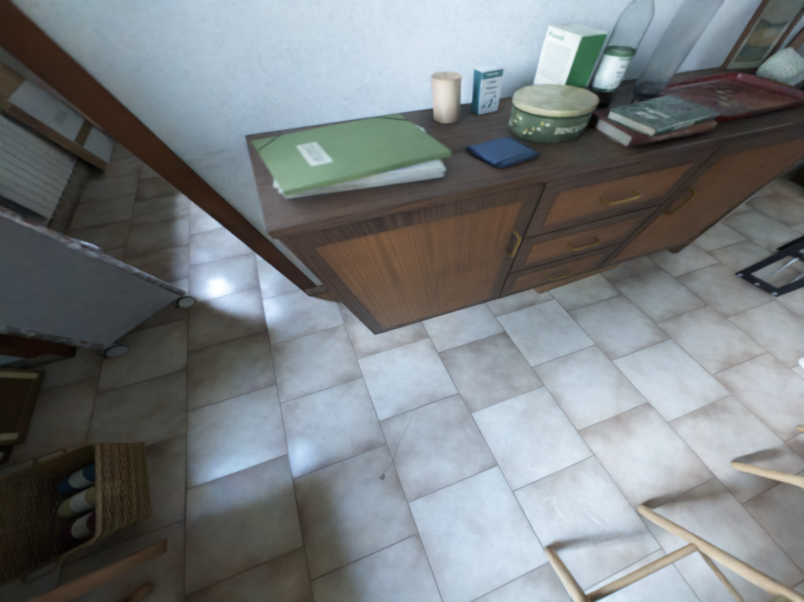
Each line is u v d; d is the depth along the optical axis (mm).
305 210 480
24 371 1082
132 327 1155
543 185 583
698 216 1069
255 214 849
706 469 948
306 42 540
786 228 1651
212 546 832
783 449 983
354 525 861
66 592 615
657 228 1039
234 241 1579
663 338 1233
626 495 906
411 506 888
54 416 1041
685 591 780
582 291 1381
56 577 794
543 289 1318
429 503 893
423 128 654
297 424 1027
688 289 1389
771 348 1206
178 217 1698
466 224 616
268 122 641
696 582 791
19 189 1381
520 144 590
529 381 1121
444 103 625
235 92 573
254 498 900
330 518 871
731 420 1038
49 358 1130
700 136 635
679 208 860
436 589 781
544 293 1373
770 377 1132
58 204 1651
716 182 847
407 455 970
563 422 1033
